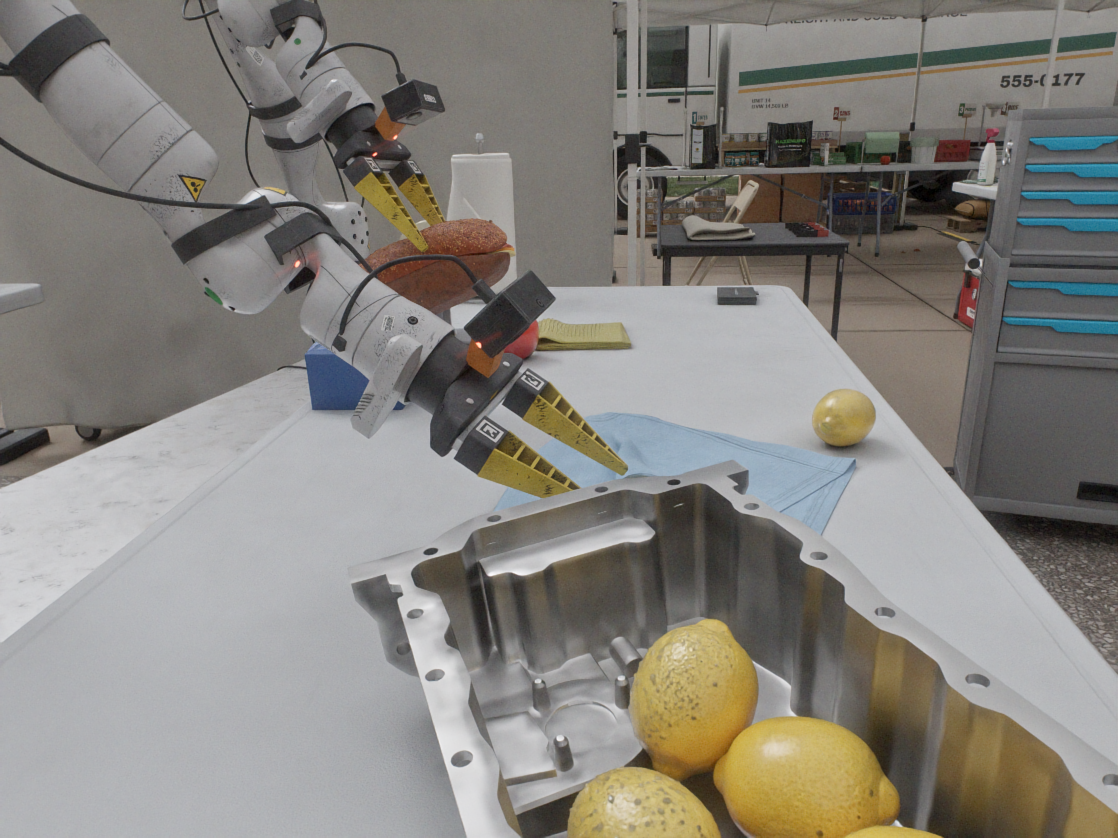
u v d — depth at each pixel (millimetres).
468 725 338
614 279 6090
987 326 2101
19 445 3011
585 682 476
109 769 463
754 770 354
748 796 353
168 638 583
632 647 507
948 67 9149
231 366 2910
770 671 488
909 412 3210
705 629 413
